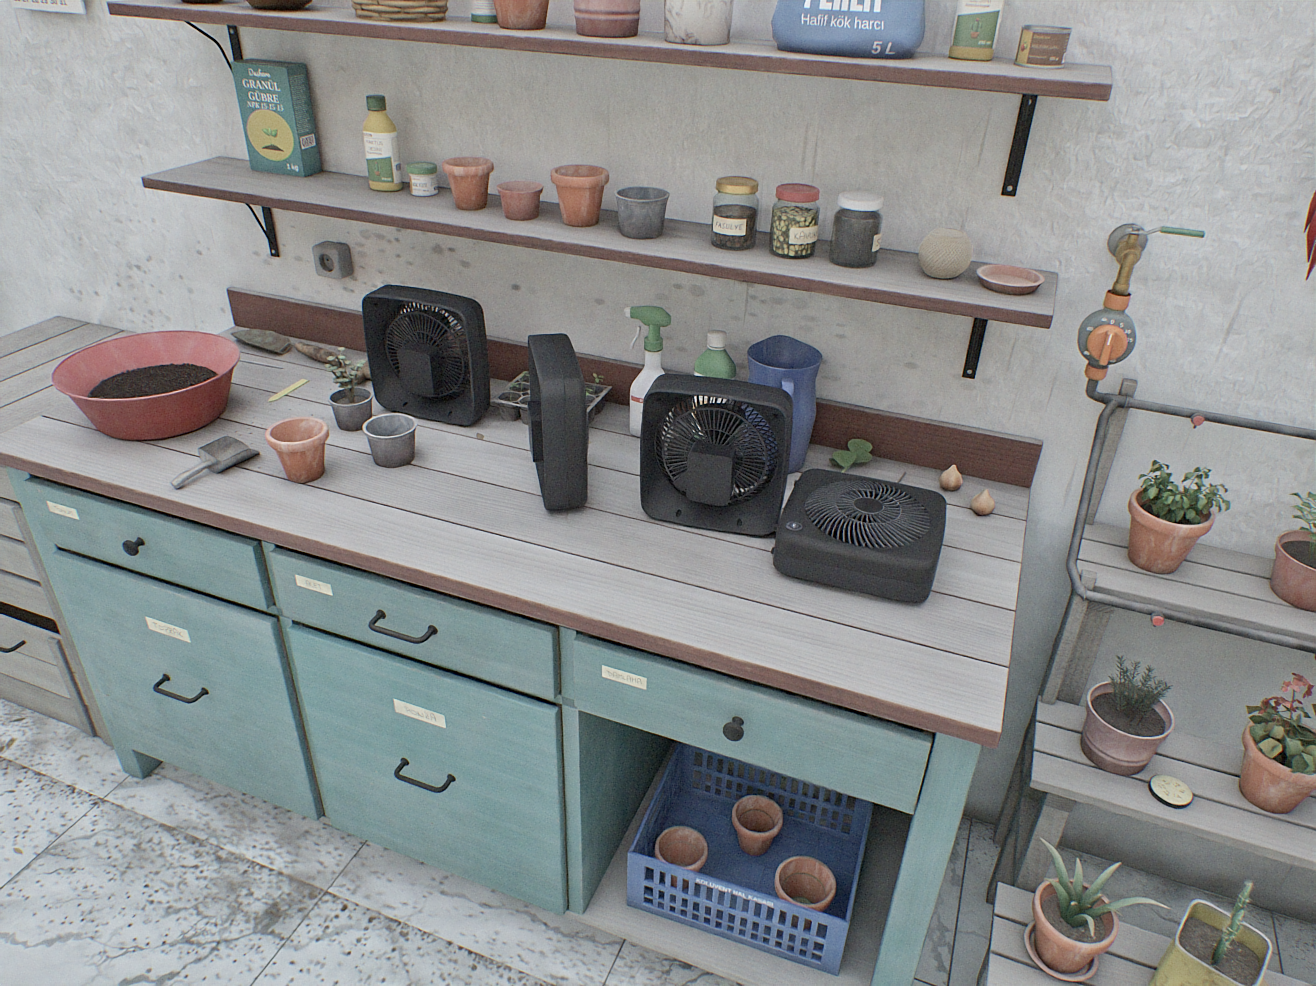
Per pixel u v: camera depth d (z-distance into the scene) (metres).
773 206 1.619
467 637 1.463
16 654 2.196
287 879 1.936
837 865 1.854
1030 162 1.441
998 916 1.539
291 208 1.734
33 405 2.001
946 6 1.384
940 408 1.684
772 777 1.966
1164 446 1.571
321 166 1.921
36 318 2.478
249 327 2.177
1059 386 1.588
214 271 2.166
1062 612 1.790
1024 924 1.526
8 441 1.703
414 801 1.741
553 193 1.759
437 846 1.786
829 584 1.387
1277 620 1.436
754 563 1.452
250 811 2.077
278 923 1.852
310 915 1.869
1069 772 1.481
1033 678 1.886
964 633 1.325
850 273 1.462
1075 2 1.324
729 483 1.455
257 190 1.770
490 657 1.466
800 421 1.620
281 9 1.649
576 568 1.427
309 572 1.529
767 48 1.391
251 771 1.908
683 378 1.444
